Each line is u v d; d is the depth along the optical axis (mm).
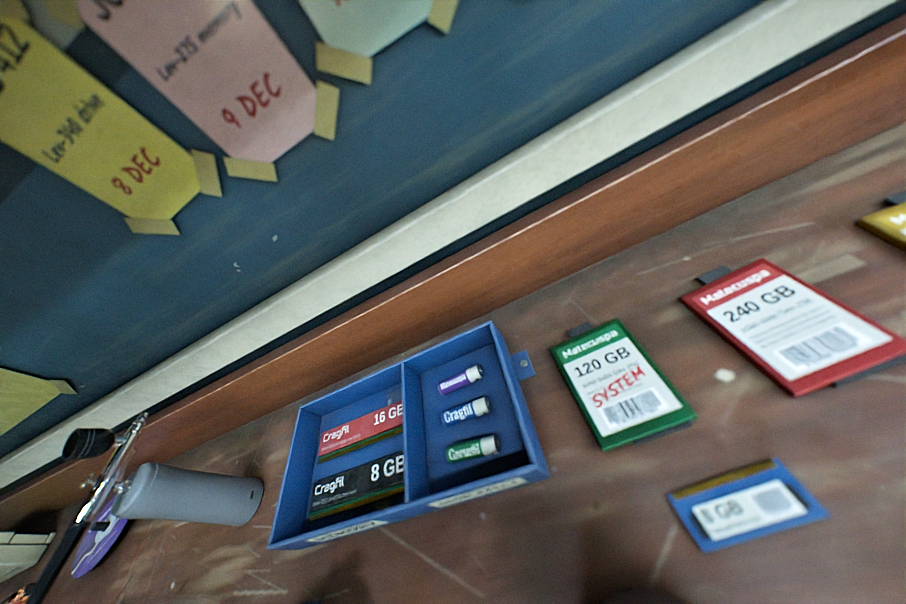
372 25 182
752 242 262
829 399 186
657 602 135
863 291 208
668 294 271
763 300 227
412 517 264
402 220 271
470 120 230
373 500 283
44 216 234
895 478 158
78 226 243
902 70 228
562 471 231
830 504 163
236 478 354
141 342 344
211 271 291
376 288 338
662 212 291
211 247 273
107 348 343
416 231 266
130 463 506
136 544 428
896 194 226
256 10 170
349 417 366
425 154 243
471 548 231
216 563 340
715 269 258
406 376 319
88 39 171
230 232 266
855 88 233
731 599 161
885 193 235
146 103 195
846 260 222
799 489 170
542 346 301
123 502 275
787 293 222
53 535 554
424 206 266
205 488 319
